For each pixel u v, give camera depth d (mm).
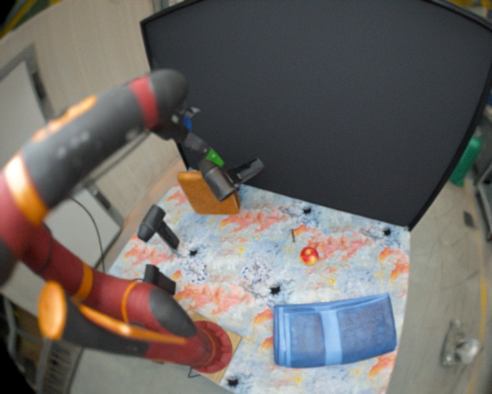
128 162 1729
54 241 196
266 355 527
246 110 743
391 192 758
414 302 1213
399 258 761
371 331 493
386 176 716
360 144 669
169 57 660
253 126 787
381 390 390
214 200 868
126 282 342
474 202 1845
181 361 319
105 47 1005
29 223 79
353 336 490
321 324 534
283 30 484
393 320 509
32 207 83
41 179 93
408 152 611
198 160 1099
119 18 966
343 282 713
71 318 101
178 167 2394
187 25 536
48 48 445
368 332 493
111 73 1198
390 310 533
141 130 234
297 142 767
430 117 496
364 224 896
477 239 1495
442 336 951
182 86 294
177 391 746
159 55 663
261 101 692
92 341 119
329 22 427
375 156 678
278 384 448
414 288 1295
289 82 604
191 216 945
